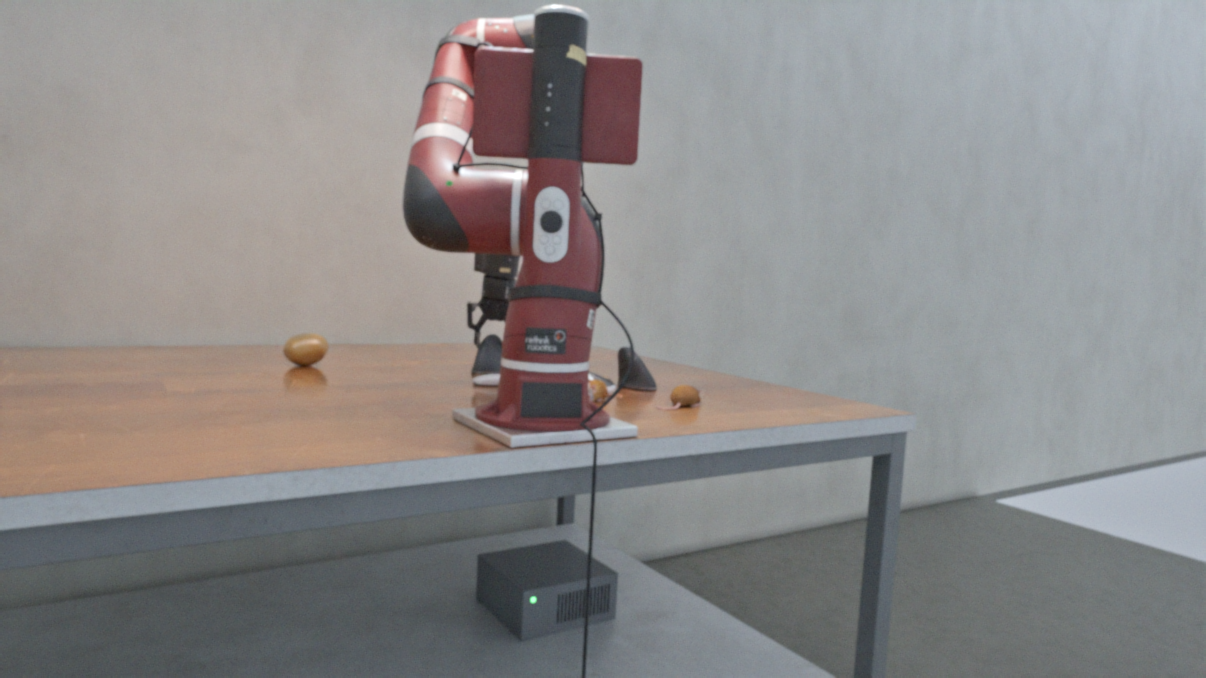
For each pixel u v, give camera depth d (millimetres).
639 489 2910
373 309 2301
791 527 3383
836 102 3249
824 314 3350
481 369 1767
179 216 2005
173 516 863
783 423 1371
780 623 2492
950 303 3827
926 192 3633
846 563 3049
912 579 2920
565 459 1117
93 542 824
